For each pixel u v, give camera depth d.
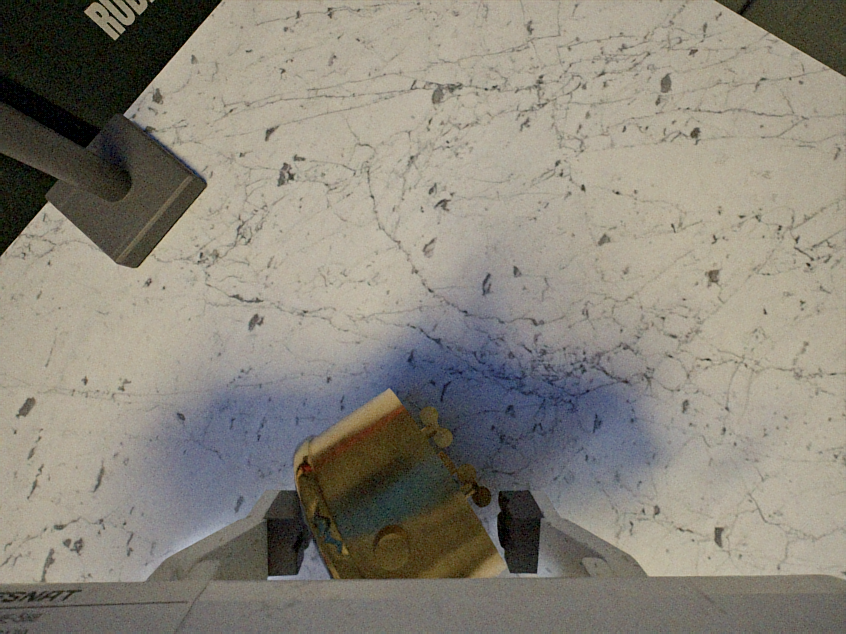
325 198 0.192
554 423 0.171
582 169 0.182
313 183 0.194
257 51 0.205
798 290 0.168
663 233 0.176
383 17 0.201
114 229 0.187
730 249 0.172
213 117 0.203
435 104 0.193
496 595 0.069
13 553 0.186
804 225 0.171
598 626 0.064
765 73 0.179
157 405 0.188
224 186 0.198
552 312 0.176
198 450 0.184
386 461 0.107
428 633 0.061
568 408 0.171
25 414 0.194
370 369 0.181
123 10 0.513
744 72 0.180
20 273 0.203
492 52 0.193
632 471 0.166
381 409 0.122
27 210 0.595
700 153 0.178
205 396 0.187
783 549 0.157
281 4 0.207
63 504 0.187
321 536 0.097
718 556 0.159
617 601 0.069
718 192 0.175
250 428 0.183
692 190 0.177
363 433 0.116
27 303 0.201
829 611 0.068
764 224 0.172
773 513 0.159
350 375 0.181
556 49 0.190
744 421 0.164
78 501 0.186
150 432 0.187
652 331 0.171
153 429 0.187
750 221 0.173
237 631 0.061
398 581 0.073
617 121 0.183
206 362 0.188
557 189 0.182
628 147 0.181
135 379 0.191
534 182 0.184
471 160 0.188
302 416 0.181
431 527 0.100
